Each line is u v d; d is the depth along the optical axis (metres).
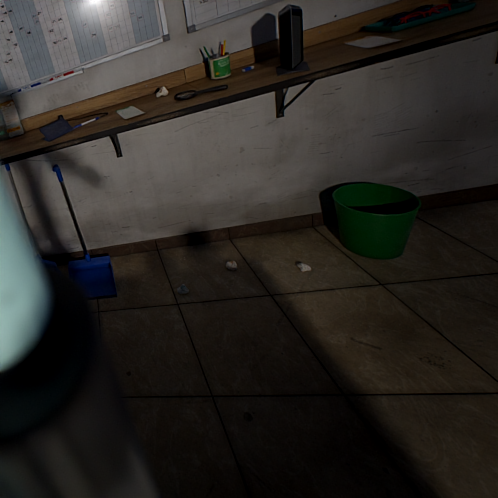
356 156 1.394
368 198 1.378
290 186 1.505
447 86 1.225
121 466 0.079
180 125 1.479
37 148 1.288
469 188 1.364
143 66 1.399
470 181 1.352
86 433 0.067
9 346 0.065
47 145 1.277
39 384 0.067
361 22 1.176
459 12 0.995
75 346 0.072
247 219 1.619
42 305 0.071
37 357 0.073
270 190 1.532
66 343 0.073
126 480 0.081
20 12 1.383
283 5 1.212
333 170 1.438
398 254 1.271
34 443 0.060
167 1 1.277
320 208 1.524
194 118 1.454
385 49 0.951
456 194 1.376
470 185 1.359
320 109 1.341
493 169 1.317
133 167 1.613
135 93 1.438
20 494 0.067
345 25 1.189
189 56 1.348
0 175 0.066
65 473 0.066
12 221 0.066
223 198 1.595
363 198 1.389
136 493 0.085
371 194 1.366
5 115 1.587
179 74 1.369
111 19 1.328
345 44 1.112
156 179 1.618
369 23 1.173
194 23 1.279
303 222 1.560
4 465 0.062
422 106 1.269
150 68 1.397
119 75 1.434
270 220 1.597
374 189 1.353
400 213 1.175
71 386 0.064
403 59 1.215
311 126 1.376
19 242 0.067
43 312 0.072
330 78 1.286
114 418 0.077
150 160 1.580
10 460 0.061
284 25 1.011
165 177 1.604
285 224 1.582
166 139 1.520
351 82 1.279
